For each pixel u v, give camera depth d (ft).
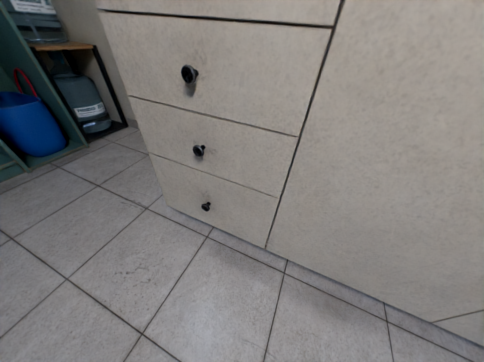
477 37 0.597
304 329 1.765
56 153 3.587
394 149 0.895
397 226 1.149
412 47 0.669
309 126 1.001
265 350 1.630
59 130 3.523
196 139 1.430
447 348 1.726
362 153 0.970
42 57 3.803
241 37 0.879
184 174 1.796
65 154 3.619
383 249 1.311
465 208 0.922
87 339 1.607
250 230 1.914
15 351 1.522
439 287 1.307
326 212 1.325
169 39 1.034
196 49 1.004
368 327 1.811
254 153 1.273
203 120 1.286
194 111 1.296
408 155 0.886
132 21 1.061
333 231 1.412
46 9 2.968
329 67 0.807
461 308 1.341
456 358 1.675
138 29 1.076
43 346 1.555
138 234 2.428
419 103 0.754
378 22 0.667
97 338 1.617
